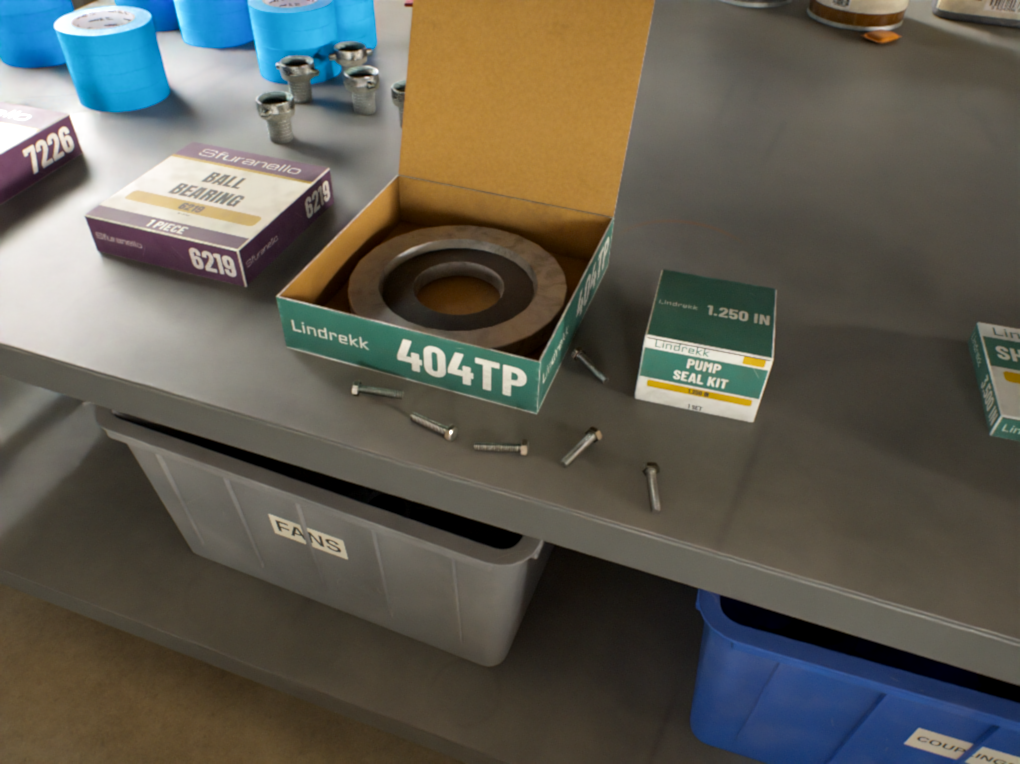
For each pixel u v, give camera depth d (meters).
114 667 1.339
